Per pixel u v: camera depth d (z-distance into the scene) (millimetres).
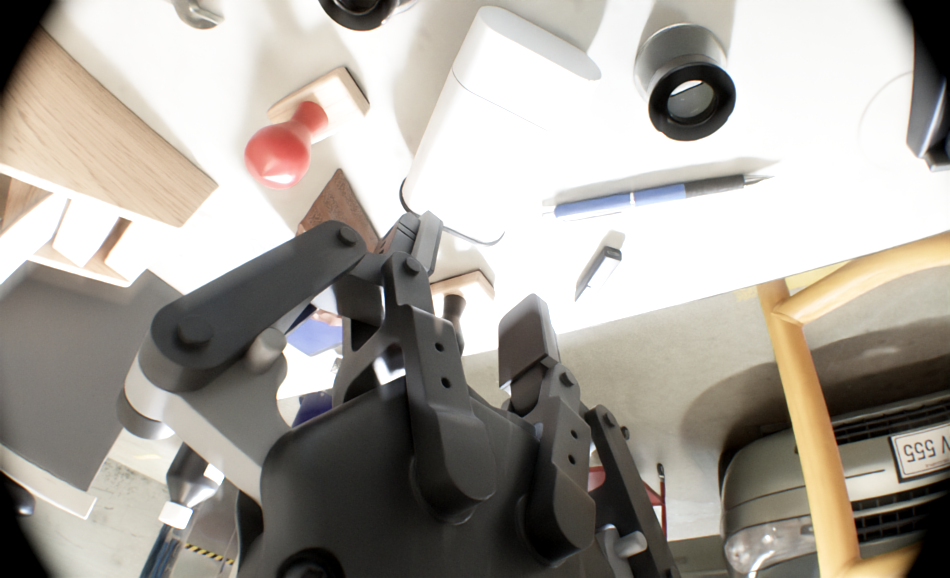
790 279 1471
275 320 76
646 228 299
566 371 139
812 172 244
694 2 193
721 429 2338
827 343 1678
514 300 381
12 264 281
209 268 426
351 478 67
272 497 61
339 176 301
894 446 1319
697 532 3878
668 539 4188
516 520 85
